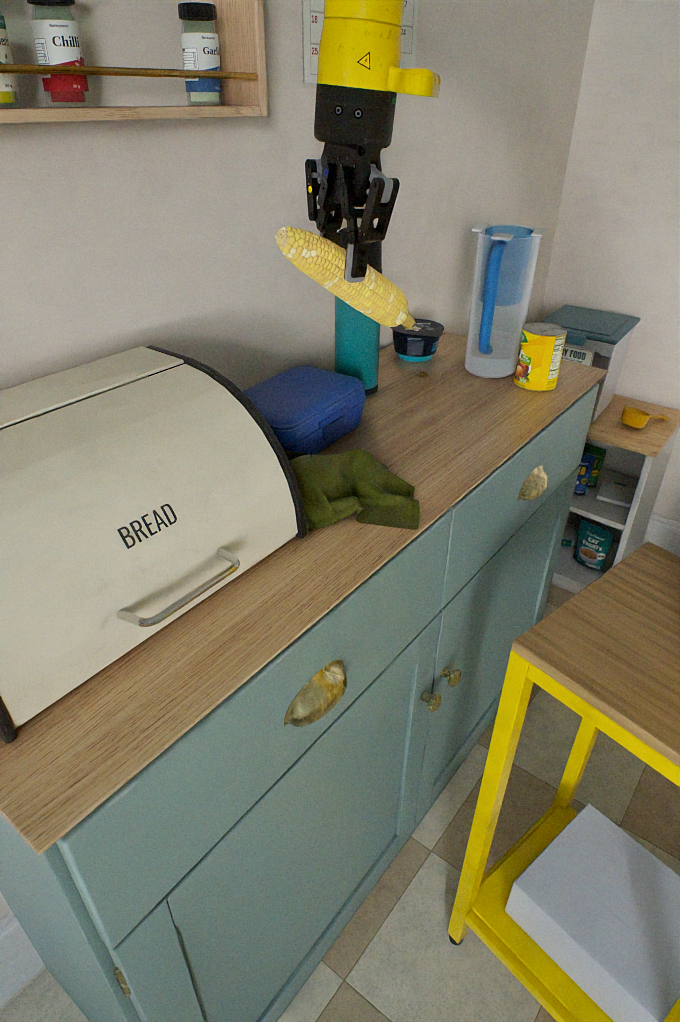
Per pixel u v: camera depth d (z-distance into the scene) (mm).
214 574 648
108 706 540
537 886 1026
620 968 926
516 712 800
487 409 1062
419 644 920
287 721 675
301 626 625
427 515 792
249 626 624
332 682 698
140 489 592
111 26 690
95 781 480
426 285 1407
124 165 760
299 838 831
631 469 2028
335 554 723
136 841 532
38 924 799
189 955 696
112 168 750
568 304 1955
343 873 1032
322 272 647
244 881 743
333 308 1175
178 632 615
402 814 1165
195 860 622
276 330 1074
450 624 1000
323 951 1073
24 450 565
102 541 557
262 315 1035
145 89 747
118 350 844
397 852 1310
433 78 537
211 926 715
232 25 770
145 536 583
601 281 1867
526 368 1120
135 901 562
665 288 1771
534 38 1410
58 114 610
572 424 1170
